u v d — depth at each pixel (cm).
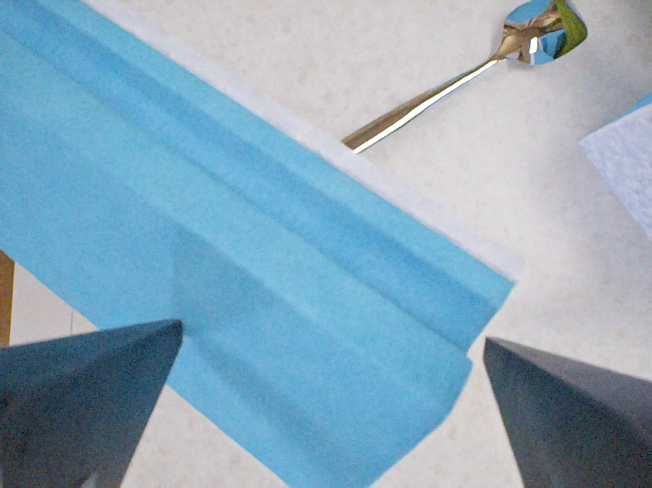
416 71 24.3
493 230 23.8
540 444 8.0
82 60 12.4
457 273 9.9
